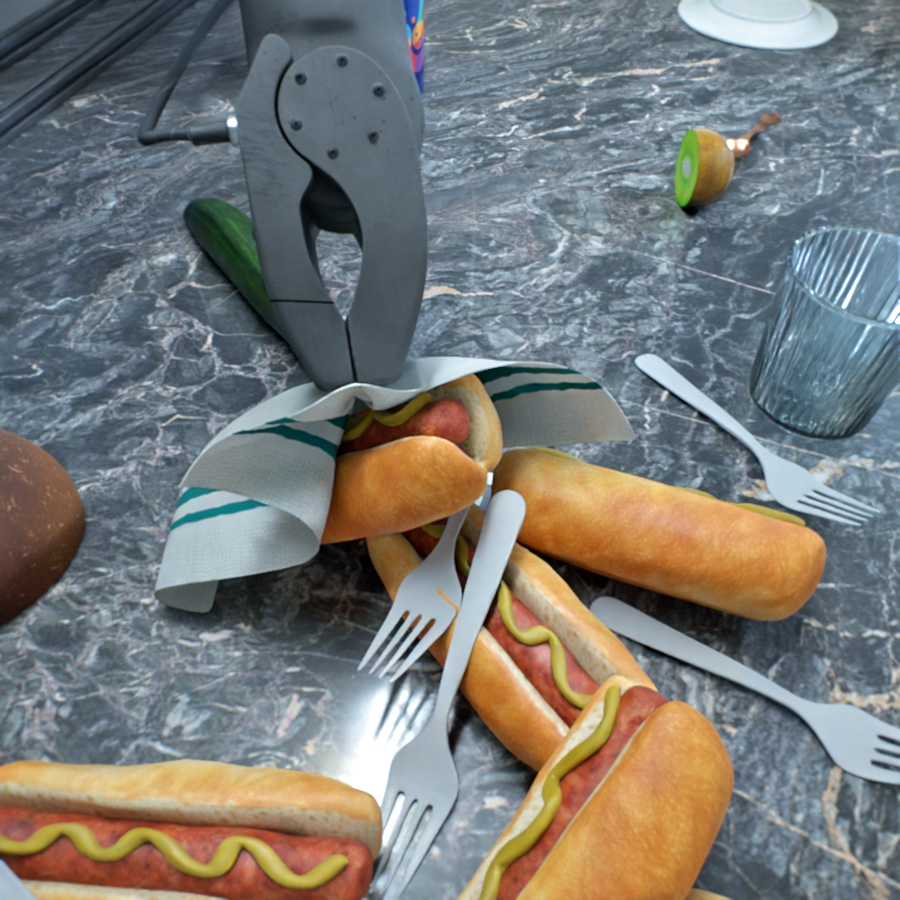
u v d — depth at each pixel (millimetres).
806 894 292
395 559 345
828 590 378
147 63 755
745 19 806
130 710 335
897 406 461
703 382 472
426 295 524
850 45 803
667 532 326
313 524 303
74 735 327
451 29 818
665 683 346
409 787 311
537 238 570
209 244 518
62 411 450
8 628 359
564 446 437
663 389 468
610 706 252
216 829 269
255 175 273
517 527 323
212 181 616
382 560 351
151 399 457
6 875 250
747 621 366
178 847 258
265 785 274
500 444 313
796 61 776
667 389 468
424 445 285
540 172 631
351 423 349
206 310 511
